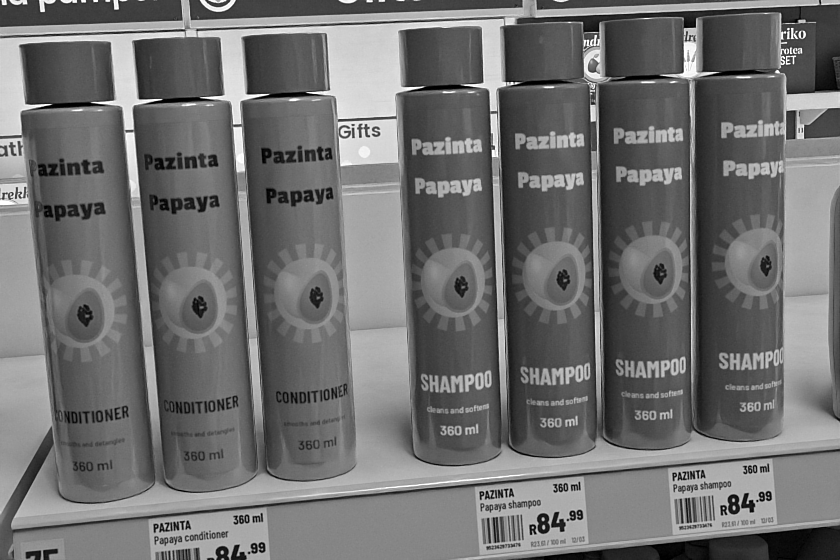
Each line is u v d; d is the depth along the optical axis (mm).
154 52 574
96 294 584
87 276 581
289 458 618
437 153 602
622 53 612
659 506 624
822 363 810
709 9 3312
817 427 670
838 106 3266
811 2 3352
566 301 622
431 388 627
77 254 578
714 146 628
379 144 3289
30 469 674
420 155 606
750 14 612
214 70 586
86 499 601
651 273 625
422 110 601
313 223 597
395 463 641
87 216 577
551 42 602
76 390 590
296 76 586
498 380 640
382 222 981
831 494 638
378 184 1045
